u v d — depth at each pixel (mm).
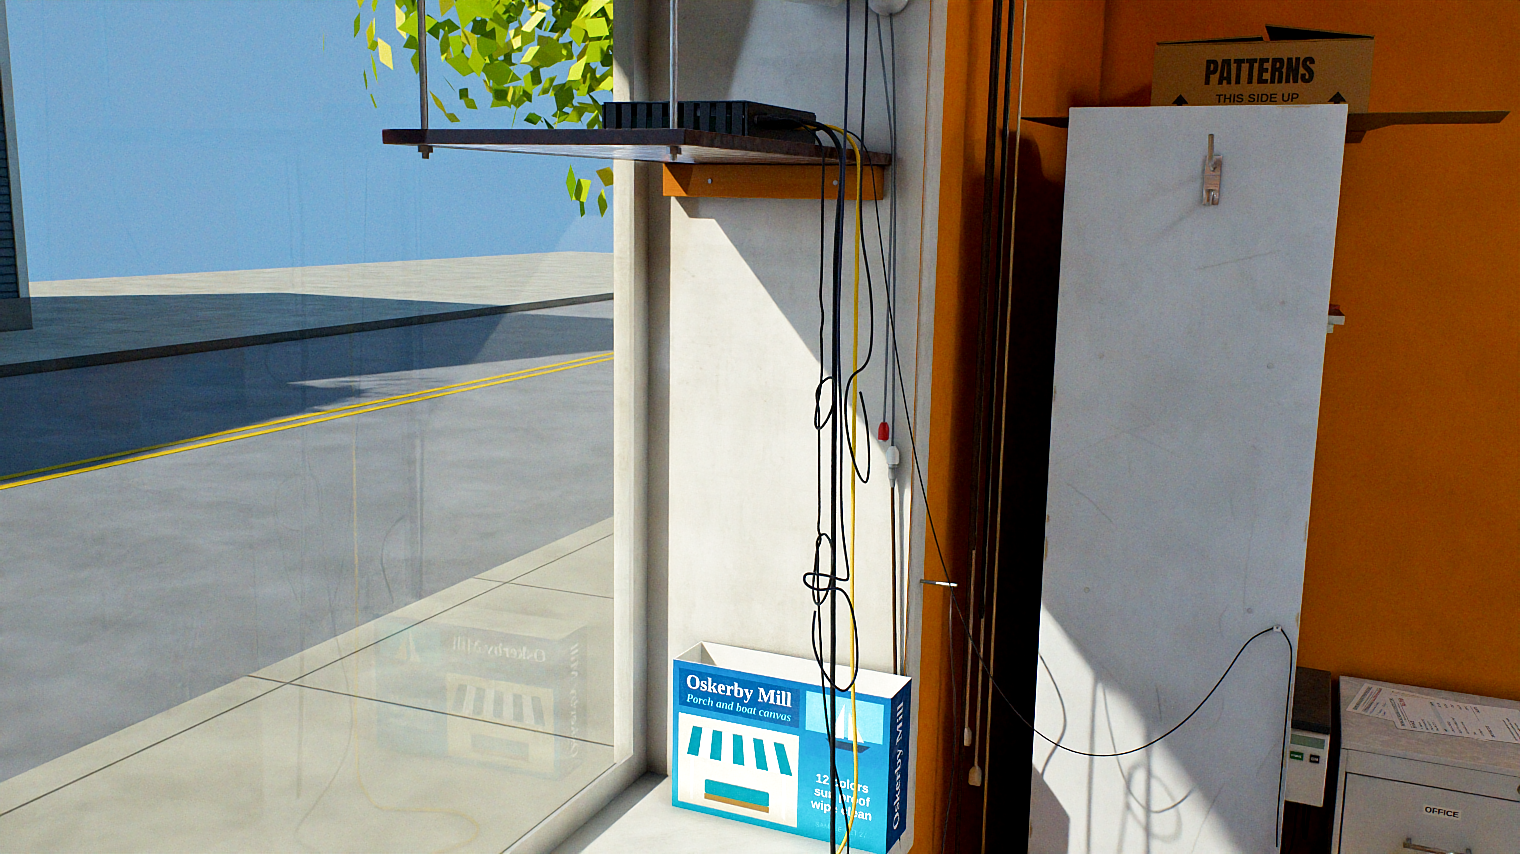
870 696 1955
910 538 2014
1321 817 3338
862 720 1966
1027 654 3009
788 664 2110
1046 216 2787
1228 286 1949
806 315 2018
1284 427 1949
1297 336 1924
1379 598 3207
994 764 2760
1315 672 3132
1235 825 2066
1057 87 2777
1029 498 2877
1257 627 2007
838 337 1345
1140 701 2093
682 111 1827
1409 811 2821
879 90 1922
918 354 1965
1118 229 1997
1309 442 1939
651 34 2046
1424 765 2795
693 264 2078
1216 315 1962
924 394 1998
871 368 1991
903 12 1891
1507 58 2940
